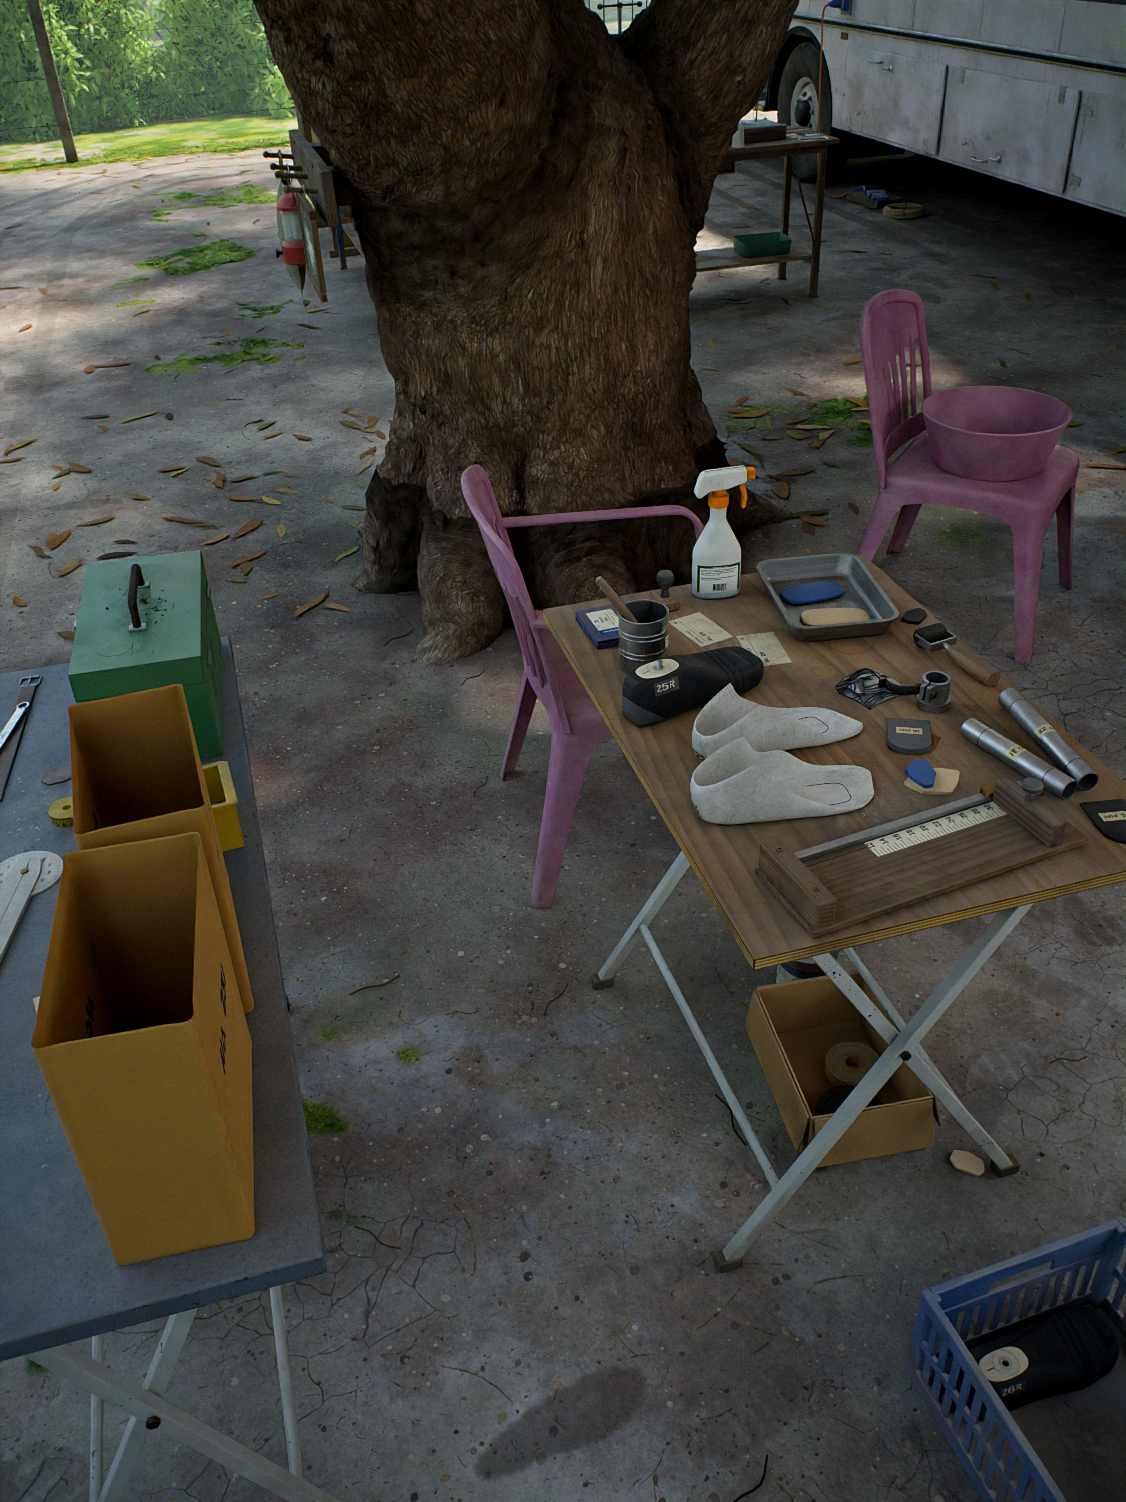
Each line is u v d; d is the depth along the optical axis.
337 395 5.551
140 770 1.525
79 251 8.091
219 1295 1.169
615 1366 1.869
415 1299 1.972
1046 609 3.702
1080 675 3.396
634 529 3.720
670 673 1.832
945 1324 1.689
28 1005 1.465
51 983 1.106
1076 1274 1.849
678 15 3.379
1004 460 3.318
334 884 2.808
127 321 6.681
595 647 2.056
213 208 9.048
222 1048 1.179
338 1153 2.207
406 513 3.841
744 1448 1.765
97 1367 1.378
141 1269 1.176
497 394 3.388
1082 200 6.141
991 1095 2.252
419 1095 2.306
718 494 2.083
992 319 6.075
